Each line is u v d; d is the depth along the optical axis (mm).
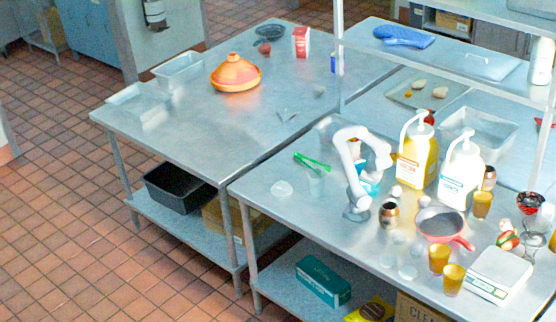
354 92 3420
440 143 2984
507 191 2671
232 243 3333
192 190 3758
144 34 5401
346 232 2607
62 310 3736
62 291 3858
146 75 5611
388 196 2743
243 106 3448
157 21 5209
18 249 4204
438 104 3234
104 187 4598
